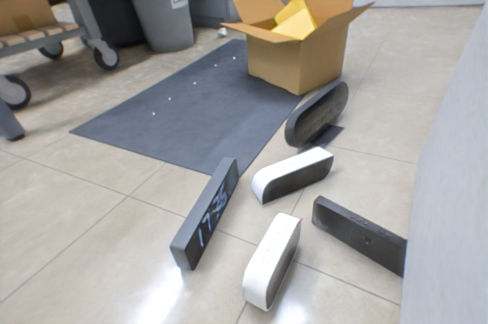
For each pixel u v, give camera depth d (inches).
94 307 17.10
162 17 48.53
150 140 30.02
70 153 29.26
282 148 27.80
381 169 24.58
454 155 10.50
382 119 30.63
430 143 16.85
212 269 18.28
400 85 36.32
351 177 24.03
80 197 24.24
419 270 11.05
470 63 12.86
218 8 59.14
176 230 20.86
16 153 29.75
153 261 19.05
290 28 36.97
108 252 19.86
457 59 40.80
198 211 18.75
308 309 16.11
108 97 38.91
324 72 36.91
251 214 21.55
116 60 46.40
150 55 51.37
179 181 24.98
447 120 13.83
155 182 25.08
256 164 26.13
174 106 35.68
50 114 35.86
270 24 40.72
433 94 33.92
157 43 51.38
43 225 22.18
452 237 8.18
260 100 35.60
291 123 24.43
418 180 17.29
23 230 21.96
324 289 16.90
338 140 28.24
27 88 37.15
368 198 22.12
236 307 16.42
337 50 36.48
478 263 6.14
